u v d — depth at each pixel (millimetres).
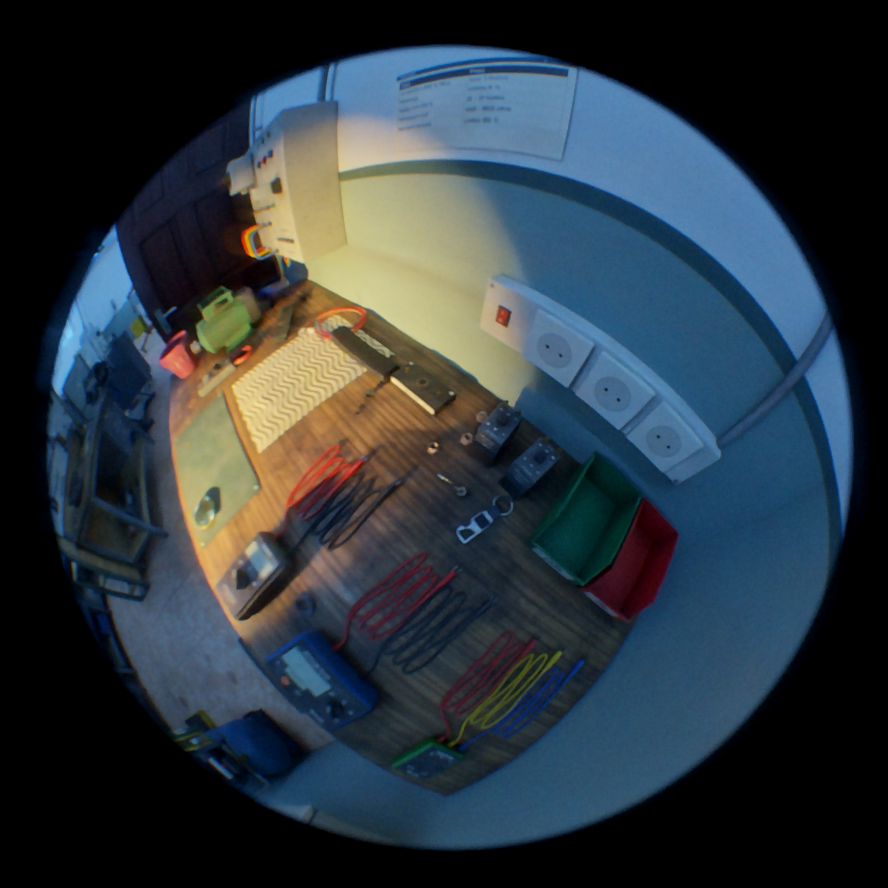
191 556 922
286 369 517
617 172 96
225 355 547
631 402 256
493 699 248
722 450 200
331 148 207
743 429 150
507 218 230
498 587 343
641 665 210
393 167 233
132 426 906
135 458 935
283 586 310
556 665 278
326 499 382
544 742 190
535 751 177
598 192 132
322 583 323
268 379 501
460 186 222
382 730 207
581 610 324
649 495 356
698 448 206
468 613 320
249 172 205
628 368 240
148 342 2102
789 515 91
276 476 396
